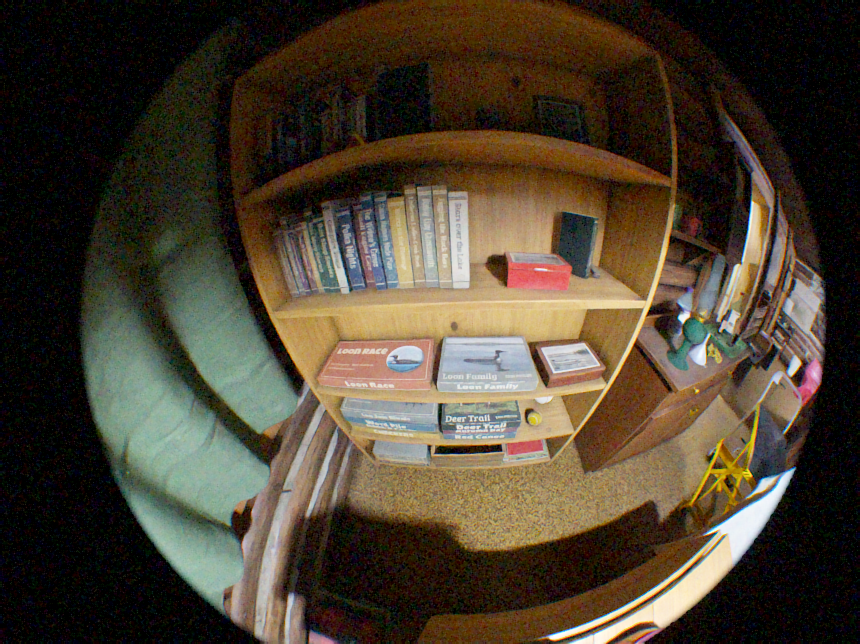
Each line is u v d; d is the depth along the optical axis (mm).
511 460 963
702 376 387
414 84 218
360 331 798
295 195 454
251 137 232
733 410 636
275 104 243
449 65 299
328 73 244
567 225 494
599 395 604
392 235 428
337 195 519
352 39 141
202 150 107
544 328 765
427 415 707
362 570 467
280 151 285
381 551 587
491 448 1046
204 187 155
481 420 709
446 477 990
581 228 459
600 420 850
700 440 673
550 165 407
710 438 624
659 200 285
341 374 626
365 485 920
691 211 448
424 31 164
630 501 618
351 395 617
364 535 653
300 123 259
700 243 368
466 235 414
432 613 288
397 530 706
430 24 140
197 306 212
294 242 429
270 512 327
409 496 886
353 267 475
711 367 398
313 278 494
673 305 703
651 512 487
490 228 579
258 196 283
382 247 446
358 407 732
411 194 379
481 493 894
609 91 257
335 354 713
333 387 632
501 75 312
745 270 556
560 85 303
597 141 390
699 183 331
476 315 742
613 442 704
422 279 483
